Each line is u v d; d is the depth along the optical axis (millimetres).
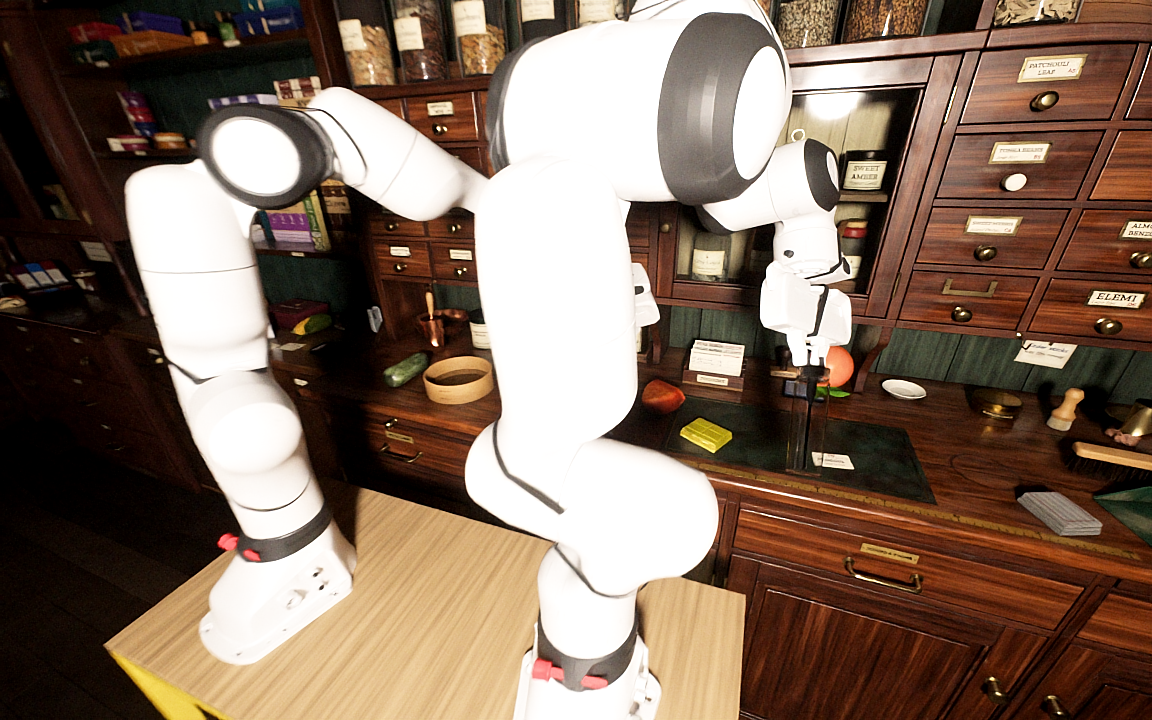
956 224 769
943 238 785
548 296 272
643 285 793
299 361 1390
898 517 704
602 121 268
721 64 226
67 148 1567
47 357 2009
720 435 884
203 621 679
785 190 571
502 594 717
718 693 577
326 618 687
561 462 406
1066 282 750
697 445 884
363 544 815
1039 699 780
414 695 586
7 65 1449
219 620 644
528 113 298
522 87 302
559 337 286
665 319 1192
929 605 781
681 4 305
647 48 248
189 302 503
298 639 658
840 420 945
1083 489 744
